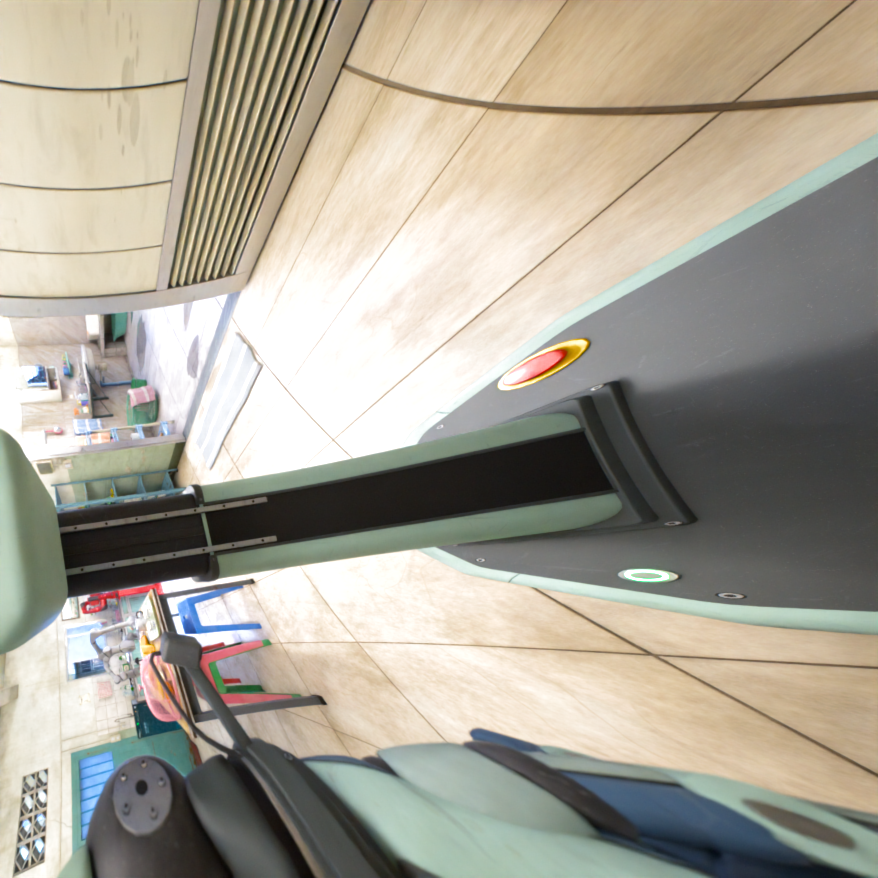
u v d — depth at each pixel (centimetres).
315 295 98.5
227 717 12.8
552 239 63.6
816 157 52.2
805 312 39.6
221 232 112.5
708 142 56.4
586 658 63.9
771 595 41.4
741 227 41.6
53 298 116.2
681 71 58.8
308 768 11.7
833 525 39.4
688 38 59.0
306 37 93.5
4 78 86.2
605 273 59.7
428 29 82.9
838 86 52.3
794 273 40.0
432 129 79.0
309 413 99.7
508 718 73.6
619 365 44.7
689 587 43.6
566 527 44.9
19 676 402.7
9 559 18.9
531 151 67.2
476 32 76.1
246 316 128.8
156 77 89.5
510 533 44.2
